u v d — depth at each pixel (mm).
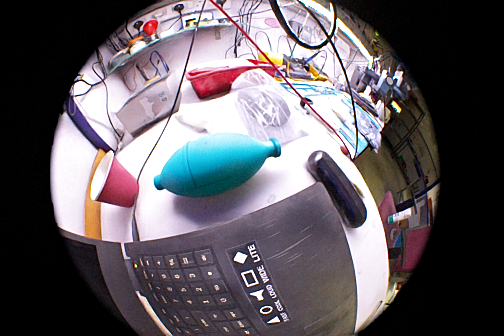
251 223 86
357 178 124
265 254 74
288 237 80
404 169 801
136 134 184
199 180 79
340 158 141
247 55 335
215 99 219
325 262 64
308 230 81
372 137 167
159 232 97
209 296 53
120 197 82
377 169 987
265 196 118
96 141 99
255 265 70
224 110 193
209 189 86
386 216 275
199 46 225
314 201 93
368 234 81
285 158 140
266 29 205
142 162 144
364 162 1043
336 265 60
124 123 140
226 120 177
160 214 107
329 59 366
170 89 156
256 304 51
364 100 267
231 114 185
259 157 95
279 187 122
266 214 89
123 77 138
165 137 167
